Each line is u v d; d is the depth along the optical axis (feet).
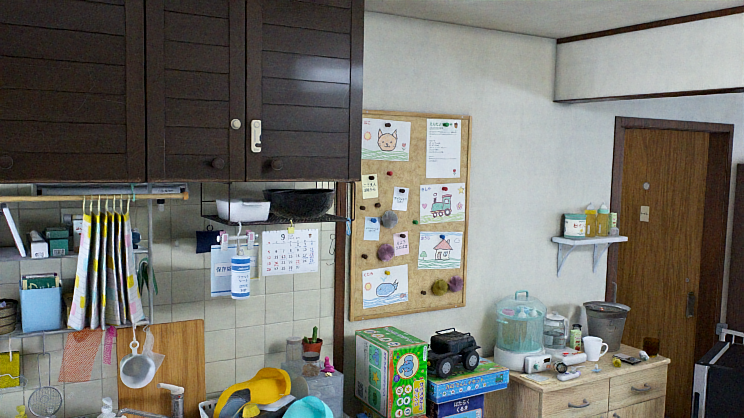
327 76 7.215
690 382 14.543
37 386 7.087
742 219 13.457
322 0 7.102
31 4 5.689
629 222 15.799
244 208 7.094
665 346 15.055
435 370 8.870
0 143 5.663
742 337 13.527
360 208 8.912
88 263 6.449
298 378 7.858
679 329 14.737
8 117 5.676
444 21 9.328
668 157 14.850
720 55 8.251
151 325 7.594
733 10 8.053
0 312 6.204
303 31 7.020
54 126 5.867
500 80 10.057
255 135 6.788
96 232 6.288
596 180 11.380
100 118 6.058
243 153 6.786
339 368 8.989
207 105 6.560
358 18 7.335
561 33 10.054
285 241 7.204
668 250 14.918
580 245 11.319
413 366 8.317
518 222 10.519
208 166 6.622
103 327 6.474
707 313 13.762
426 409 8.818
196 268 7.873
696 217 14.308
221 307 8.079
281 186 8.345
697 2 7.852
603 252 11.403
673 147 14.736
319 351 8.431
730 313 13.731
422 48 9.264
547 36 10.336
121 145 6.174
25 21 5.677
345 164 7.432
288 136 7.041
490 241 10.248
